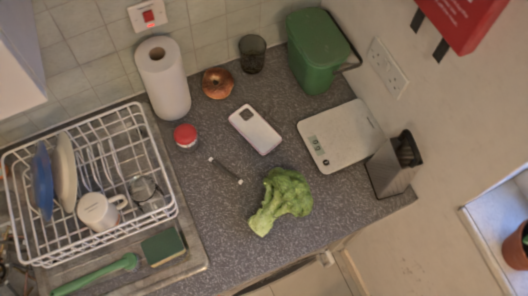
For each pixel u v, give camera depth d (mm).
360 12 989
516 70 604
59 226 998
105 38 929
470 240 888
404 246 1236
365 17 977
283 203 959
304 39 1034
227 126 1127
